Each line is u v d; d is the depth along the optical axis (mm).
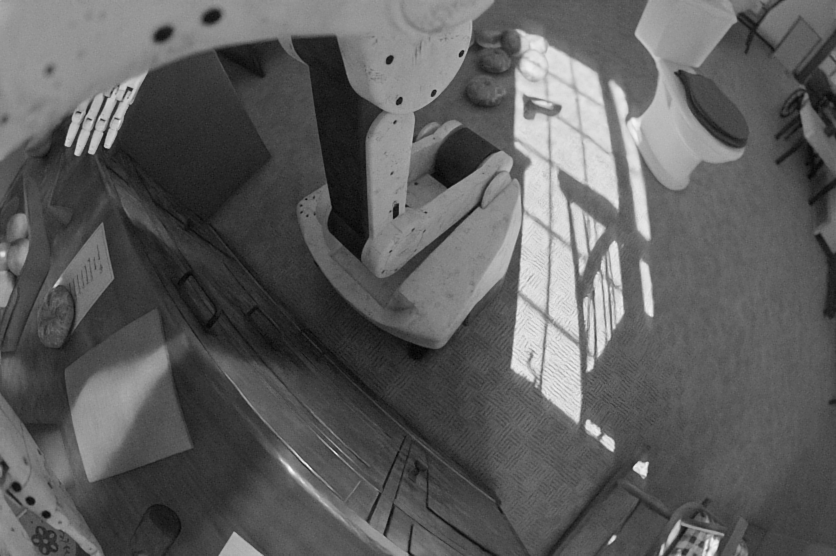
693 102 931
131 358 250
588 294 1179
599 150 1377
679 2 739
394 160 467
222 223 1244
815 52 1553
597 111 1455
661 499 951
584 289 1184
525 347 1122
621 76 1566
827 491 825
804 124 1152
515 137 1378
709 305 1173
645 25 987
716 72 1733
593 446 1023
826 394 1022
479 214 839
